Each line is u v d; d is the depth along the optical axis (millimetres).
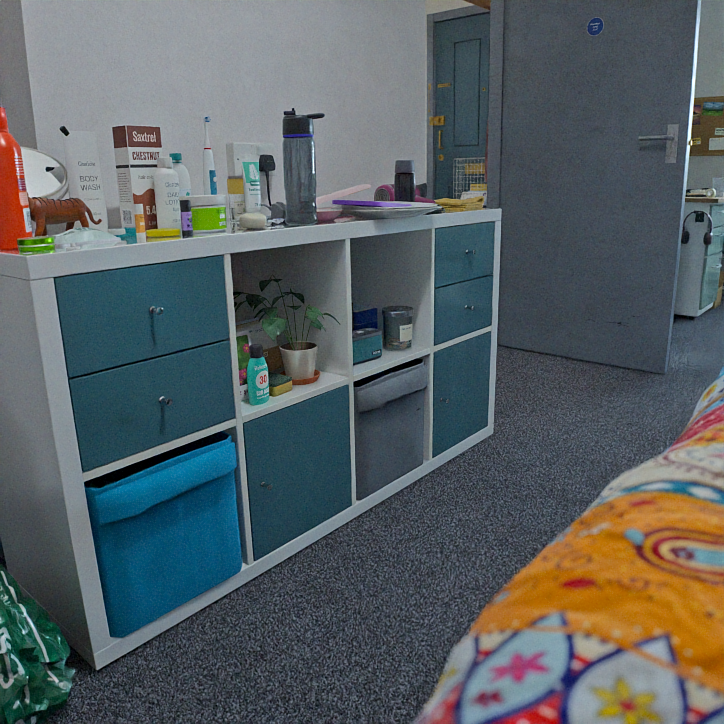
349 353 1569
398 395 1706
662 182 2657
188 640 1253
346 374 1586
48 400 1014
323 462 1559
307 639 1248
